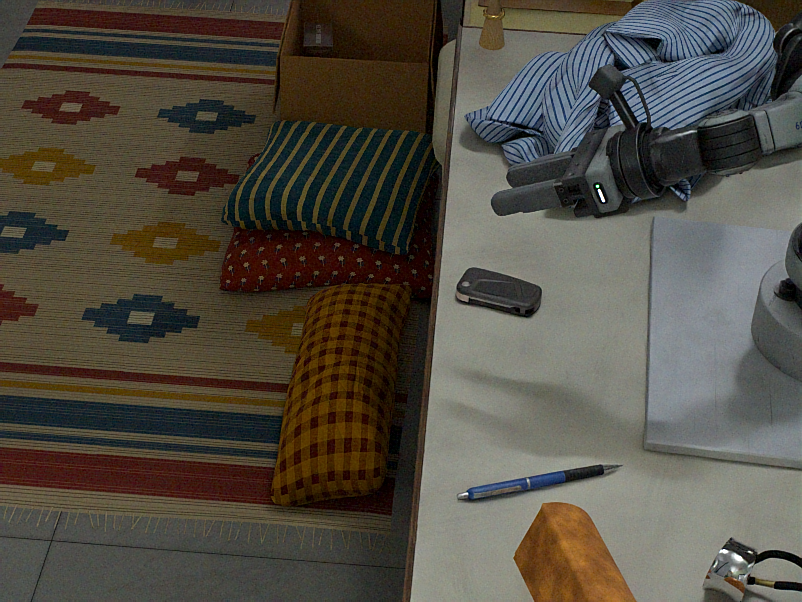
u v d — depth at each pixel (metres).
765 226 1.554
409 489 2.285
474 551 1.202
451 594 1.167
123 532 2.199
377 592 2.129
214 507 2.239
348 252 2.590
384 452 2.148
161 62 3.216
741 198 1.592
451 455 1.284
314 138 2.756
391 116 2.880
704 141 1.146
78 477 2.275
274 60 3.237
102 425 2.363
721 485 1.267
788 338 1.338
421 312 2.608
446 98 2.150
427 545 1.205
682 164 1.156
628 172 1.167
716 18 1.598
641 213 1.565
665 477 1.272
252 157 2.861
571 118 1.534
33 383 2.432
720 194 1.596
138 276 2.653
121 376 2.451
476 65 1.785
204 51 3.257
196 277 2.656
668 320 1.412
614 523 1.230
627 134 1.173
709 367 1.363
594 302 1.449
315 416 2.168
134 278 2.648
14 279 2.635
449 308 1.435
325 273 2.582
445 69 2.213
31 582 2.121
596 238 1.529
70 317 2.561
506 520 1.229
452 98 1.726
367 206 2.554
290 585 2.134
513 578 1.182
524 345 1.397
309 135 2.768
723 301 1.437
